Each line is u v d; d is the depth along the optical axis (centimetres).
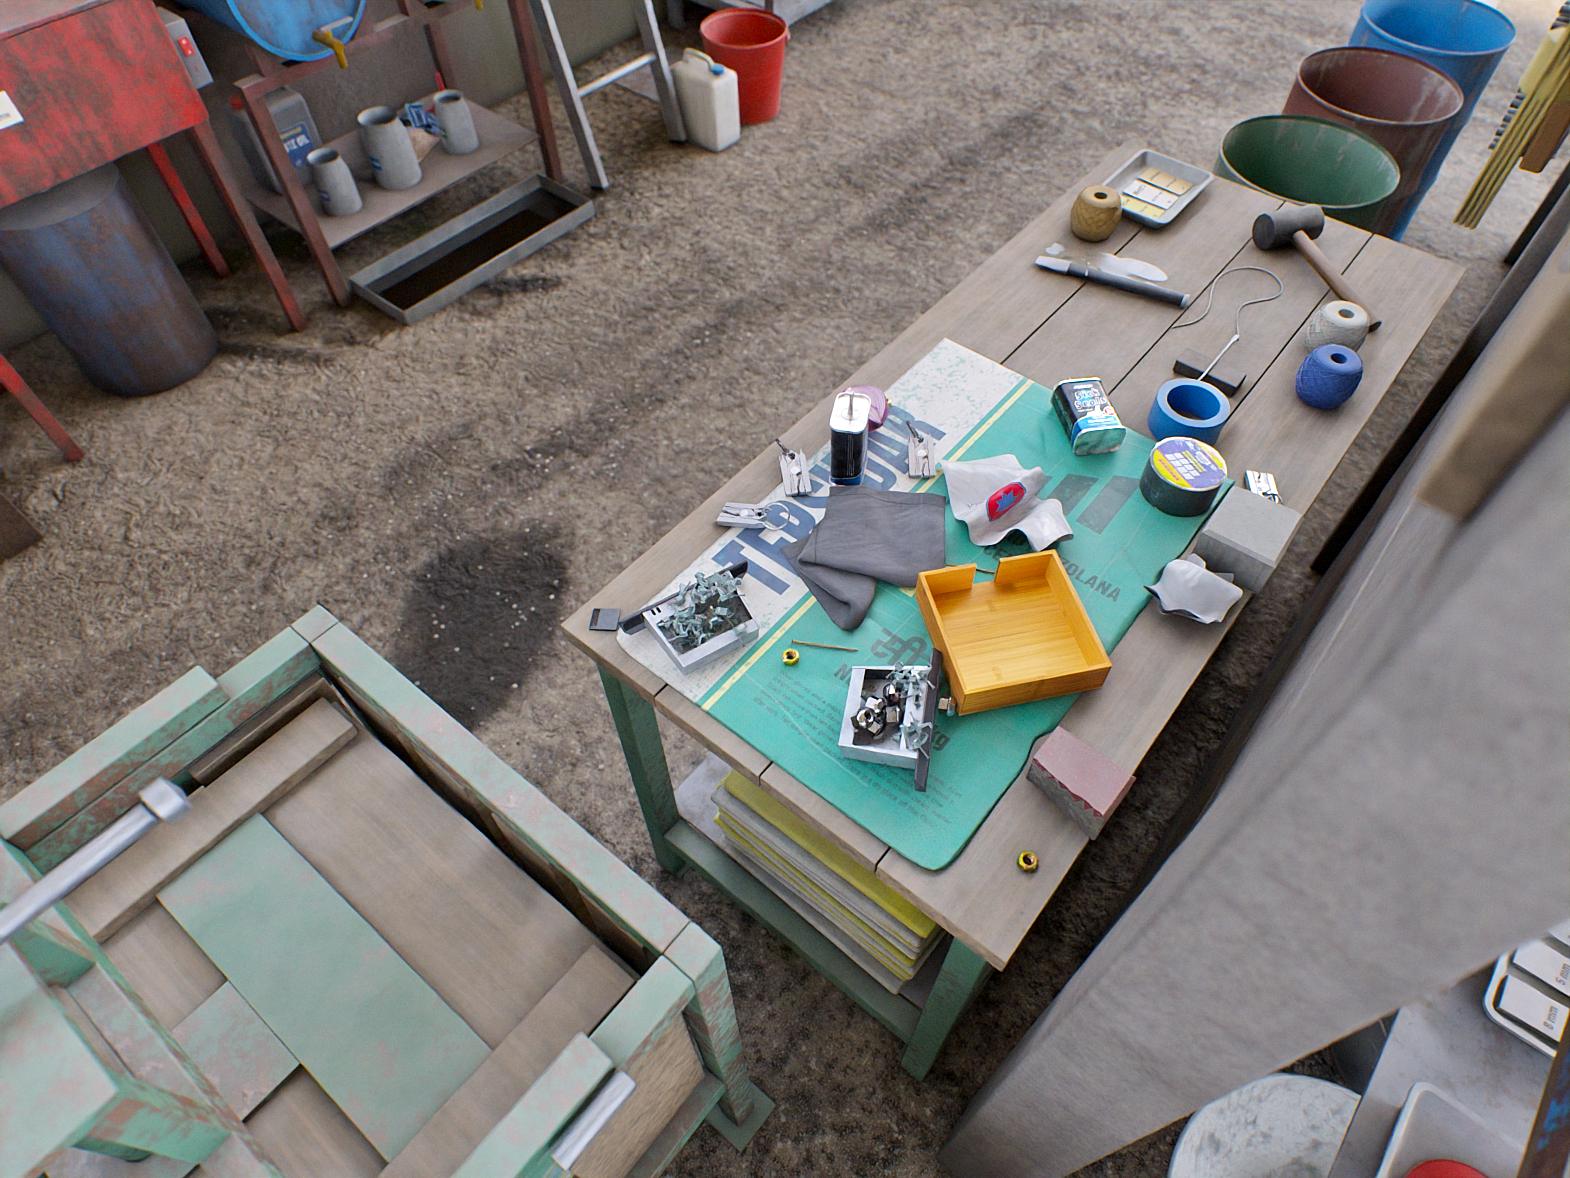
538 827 96.8
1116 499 134.2
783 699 114.9
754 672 117.0
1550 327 31.4
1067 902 182.3
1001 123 349.9
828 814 106.6
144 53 213.2
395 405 260.2
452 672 211.0
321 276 293.1
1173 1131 159.9
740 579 119.4
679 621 116.7
